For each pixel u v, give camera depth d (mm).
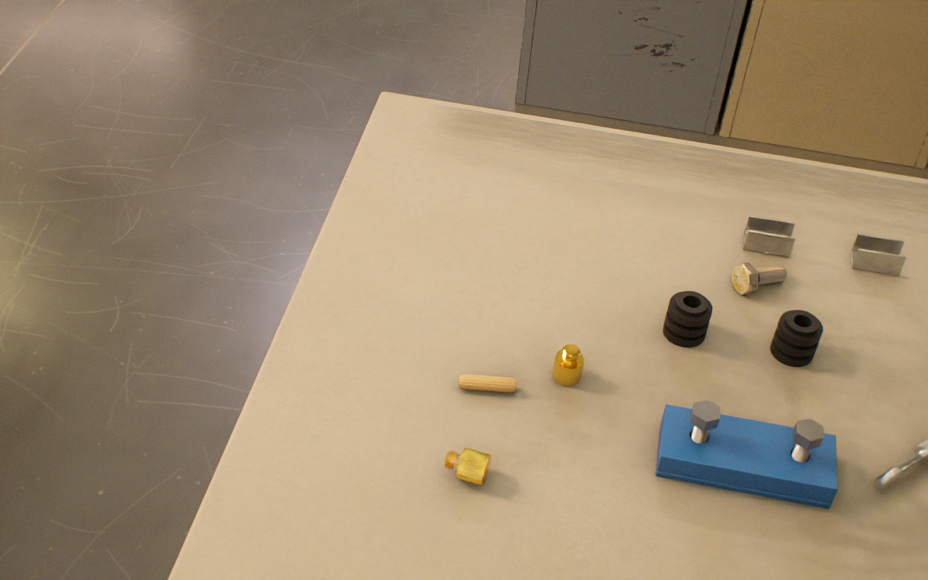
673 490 614
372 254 730
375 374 659
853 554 592
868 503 615
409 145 811
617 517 600
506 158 807
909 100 2217
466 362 670
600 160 812
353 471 610
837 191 803
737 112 2301
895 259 736
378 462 616
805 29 2164
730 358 684
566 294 715
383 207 762
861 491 621
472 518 594
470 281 718
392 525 588
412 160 799
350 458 616
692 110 2317
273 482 602
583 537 590
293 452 617
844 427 652
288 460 613
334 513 591
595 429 640
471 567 573
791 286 732
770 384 672
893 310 722
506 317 697
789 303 721
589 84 2322
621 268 734
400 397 648
